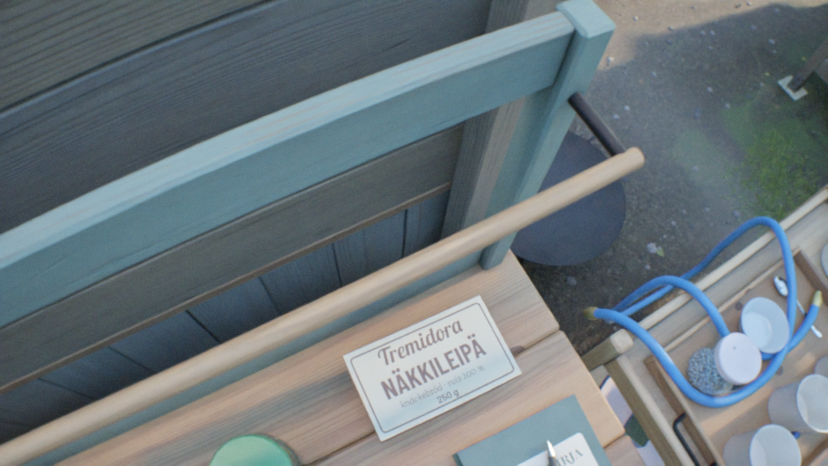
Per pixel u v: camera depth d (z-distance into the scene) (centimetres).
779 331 80.9
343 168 34.2
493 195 57.2
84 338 60.1
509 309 67.8
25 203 38.3
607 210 151.9
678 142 189.1
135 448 57.5
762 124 196.3
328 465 58.4
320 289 85.0
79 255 27.4
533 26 33.3
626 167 36.5
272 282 74.1
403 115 32.6
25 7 26.4
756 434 68.1
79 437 27.2
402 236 83.5
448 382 55.8
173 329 70.6
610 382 114.6
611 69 203.3
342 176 60.2
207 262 60.7
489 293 68.6
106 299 55.8
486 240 33.6
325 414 61.0
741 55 213.6
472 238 33.4
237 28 36.3
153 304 62.2
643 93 198.9
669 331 83.8
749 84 205.9
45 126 33.8
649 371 80.5
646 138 188.9
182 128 41.5
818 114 201.7
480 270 70.0
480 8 47.4
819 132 196.5
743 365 70.7
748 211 177.0
